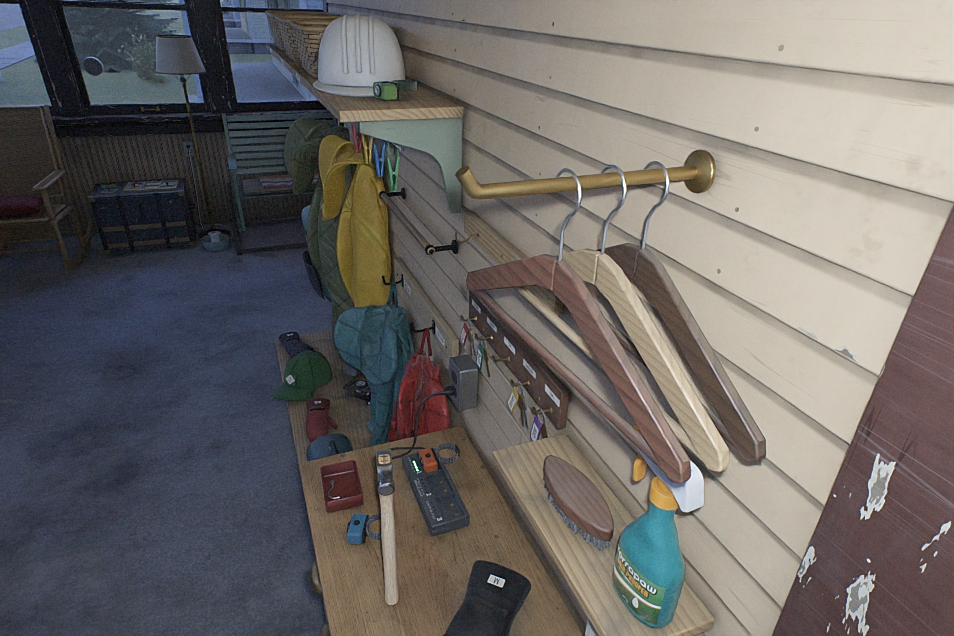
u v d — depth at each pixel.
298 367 2.276
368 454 1.430
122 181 4.731
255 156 4.920
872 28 0.442
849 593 0.497
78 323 3.674
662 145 0.672
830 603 0.516
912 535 0.439
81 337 3.530
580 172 0.838
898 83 0.435
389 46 1.306
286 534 2.290
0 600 2.037
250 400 3.027
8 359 3.310
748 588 0.655
